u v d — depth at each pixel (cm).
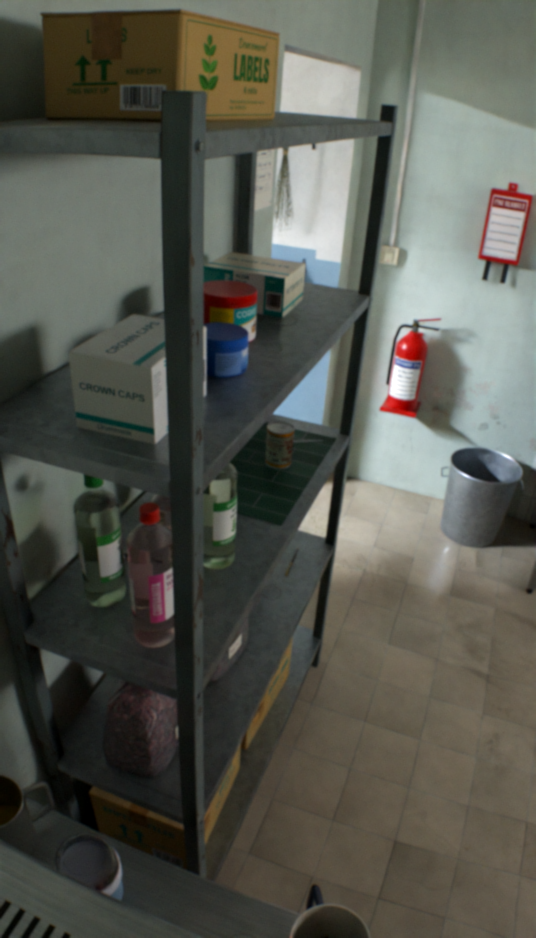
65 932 61.9
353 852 181.7
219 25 76.1
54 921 62.8
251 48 85.3
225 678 160.7
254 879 172.8
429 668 245.6
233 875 173.4
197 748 114.2
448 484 309.6
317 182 290.2
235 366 113.4
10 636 116.4
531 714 229.0
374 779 203.7
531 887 171.7
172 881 98.5
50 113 81.1
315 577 195.9
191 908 94.7
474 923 162.7
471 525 305.7
